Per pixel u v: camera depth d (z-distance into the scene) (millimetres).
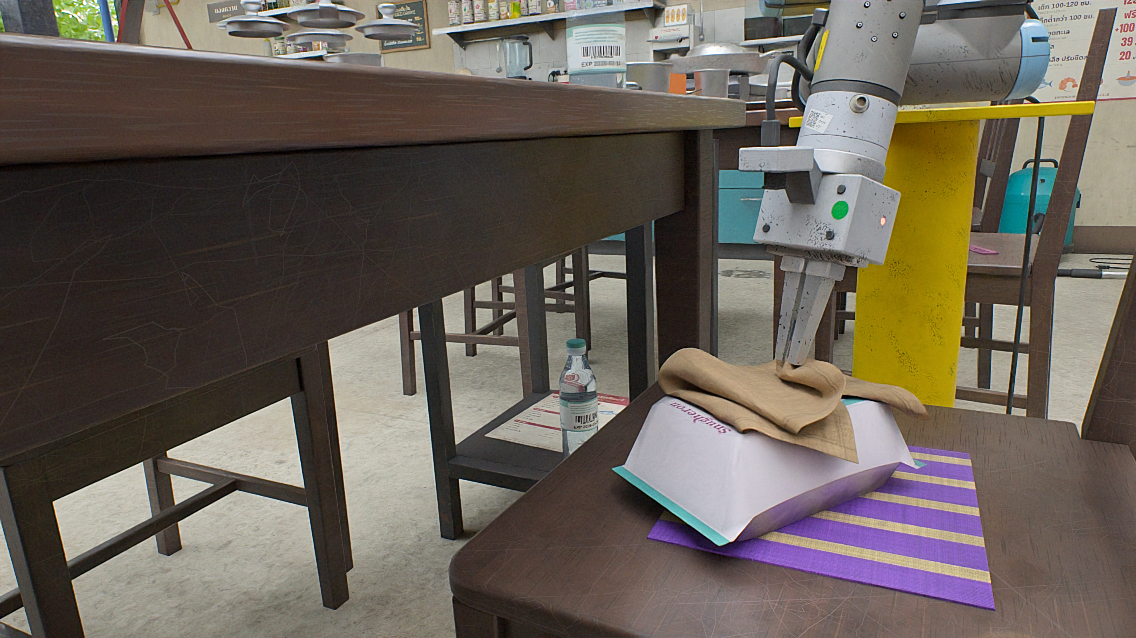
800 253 528
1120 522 481
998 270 1323
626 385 2089
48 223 217
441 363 1247
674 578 443
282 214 295
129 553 1331
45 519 735
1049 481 538
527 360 1799
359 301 339
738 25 4206
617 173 608
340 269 327
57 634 754
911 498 520
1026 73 558
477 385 2149
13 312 210
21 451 215
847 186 484
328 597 1137
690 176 774
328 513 1108
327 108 249
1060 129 3644
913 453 590
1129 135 3526
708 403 499
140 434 828
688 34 3943
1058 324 2485
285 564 1272
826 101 501
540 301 1556
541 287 1556
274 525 1406
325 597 1140
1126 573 428
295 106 236
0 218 205
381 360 2442
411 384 2077
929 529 480
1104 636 377
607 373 2201
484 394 2071
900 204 764
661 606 418
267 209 288
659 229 804
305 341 311
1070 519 487
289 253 300
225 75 212
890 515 499
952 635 383
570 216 534
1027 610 400
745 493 456
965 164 746
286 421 1938
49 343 219
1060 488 528
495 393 2075
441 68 5179
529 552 478
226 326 275
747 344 2426
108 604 1183
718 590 430
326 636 1080
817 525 491
